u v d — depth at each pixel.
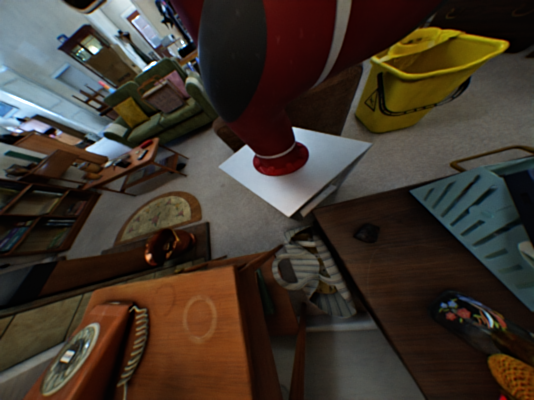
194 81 1.333
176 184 1.464
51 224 1.548
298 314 0.583
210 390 0.180
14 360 0.276
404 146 0.795
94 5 0.107
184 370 0.200
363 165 0.824
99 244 1.396
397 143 0.820
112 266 0.702
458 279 0.176
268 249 0.768
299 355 0.351
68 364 0.213
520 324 0.147
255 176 0.442
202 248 0.880
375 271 0.208
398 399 0.271
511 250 0.145
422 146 0.759
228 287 0.238
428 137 0.773
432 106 0.692
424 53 0.703
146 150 1.178
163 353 0.221
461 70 0.495
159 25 2.736
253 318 0.259
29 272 0.504
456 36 0.580
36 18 2.386
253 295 0.294
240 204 1.008
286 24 0.091
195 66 3.290
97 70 1.560
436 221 0.212
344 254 0.232
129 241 1.235
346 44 0.112
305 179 0.368
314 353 0.406
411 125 0.844
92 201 1.950
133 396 0.206
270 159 0.362
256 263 0.377
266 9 0.085
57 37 2.492
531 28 0.772
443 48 0.633
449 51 0.615
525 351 0.105
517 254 0.141
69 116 3.566
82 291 0.410
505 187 0.132
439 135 0.757
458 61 0.595
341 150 0.375
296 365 0.325
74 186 2.036
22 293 0.475
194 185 1.338
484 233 0.162
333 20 0.093
